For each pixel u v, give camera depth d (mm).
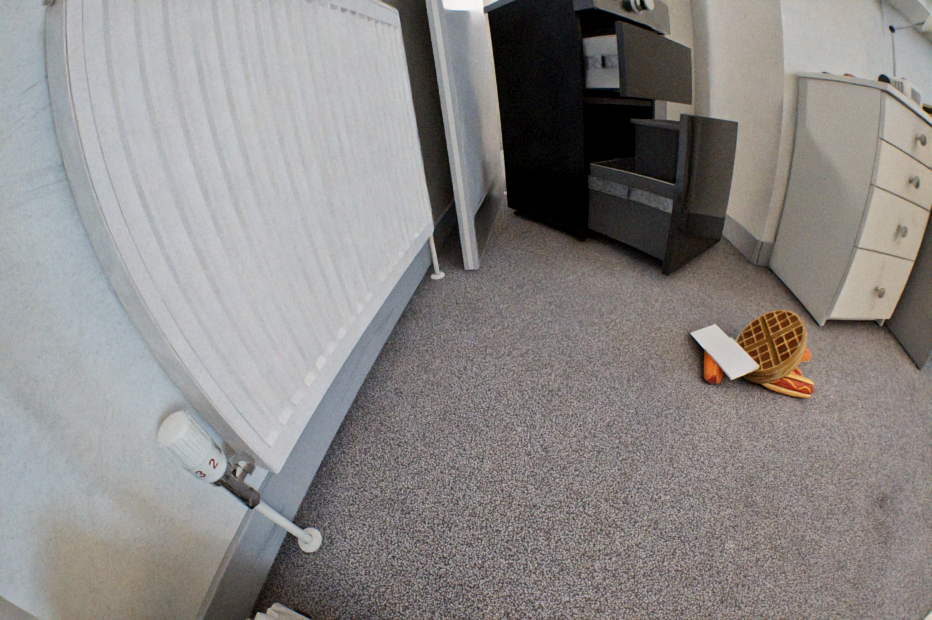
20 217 83
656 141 707
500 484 465
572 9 648
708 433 455
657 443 468
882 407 310
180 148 198
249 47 238
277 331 352
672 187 723
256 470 386
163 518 218
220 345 262
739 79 722
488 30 2300
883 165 264
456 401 616
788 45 417
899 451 212
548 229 1233
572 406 567
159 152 176
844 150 378
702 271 871
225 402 263
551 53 807
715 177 749
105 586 105
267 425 326
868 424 308
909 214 267
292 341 378
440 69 678
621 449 476
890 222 316
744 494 344
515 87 1022
